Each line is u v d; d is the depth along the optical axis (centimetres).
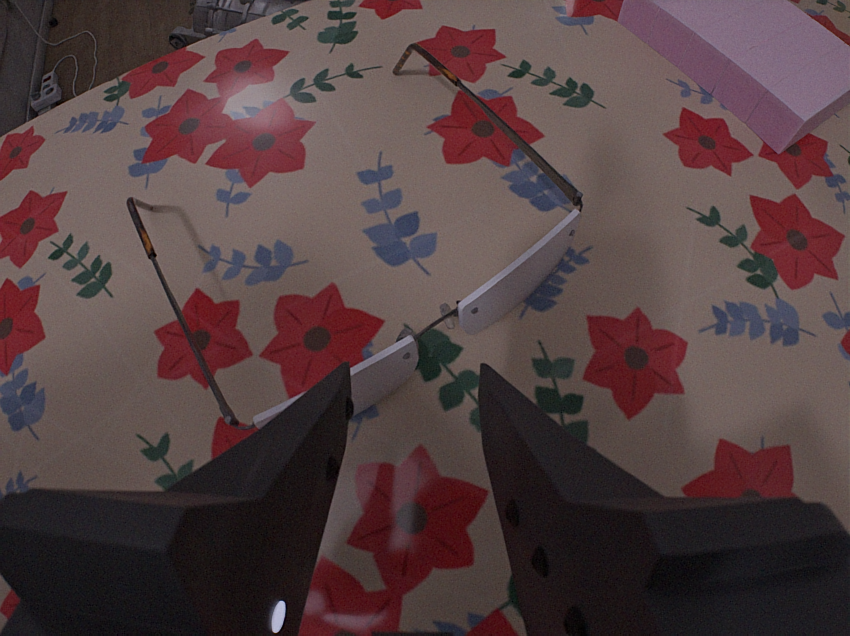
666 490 15.6
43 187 22.6
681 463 15.9
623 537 5.4
